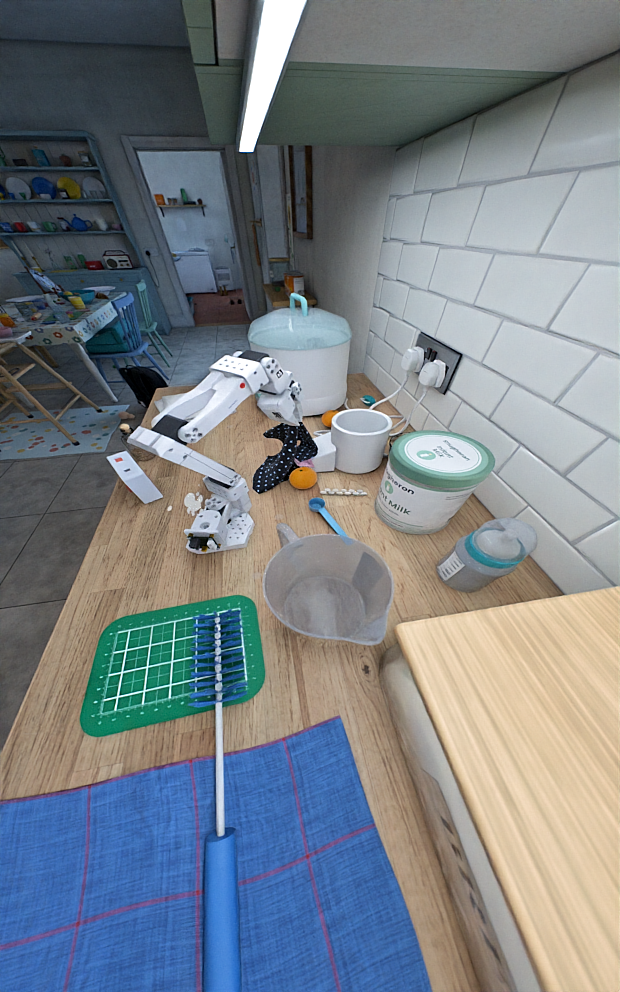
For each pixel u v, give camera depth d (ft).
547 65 0.859
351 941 0.659
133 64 8.462
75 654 1.109
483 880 0.496
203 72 0.864
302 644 1.125
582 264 0.957
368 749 0.899
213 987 0.585
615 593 0.735
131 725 0.945
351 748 0.901
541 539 1.312
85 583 1.329
